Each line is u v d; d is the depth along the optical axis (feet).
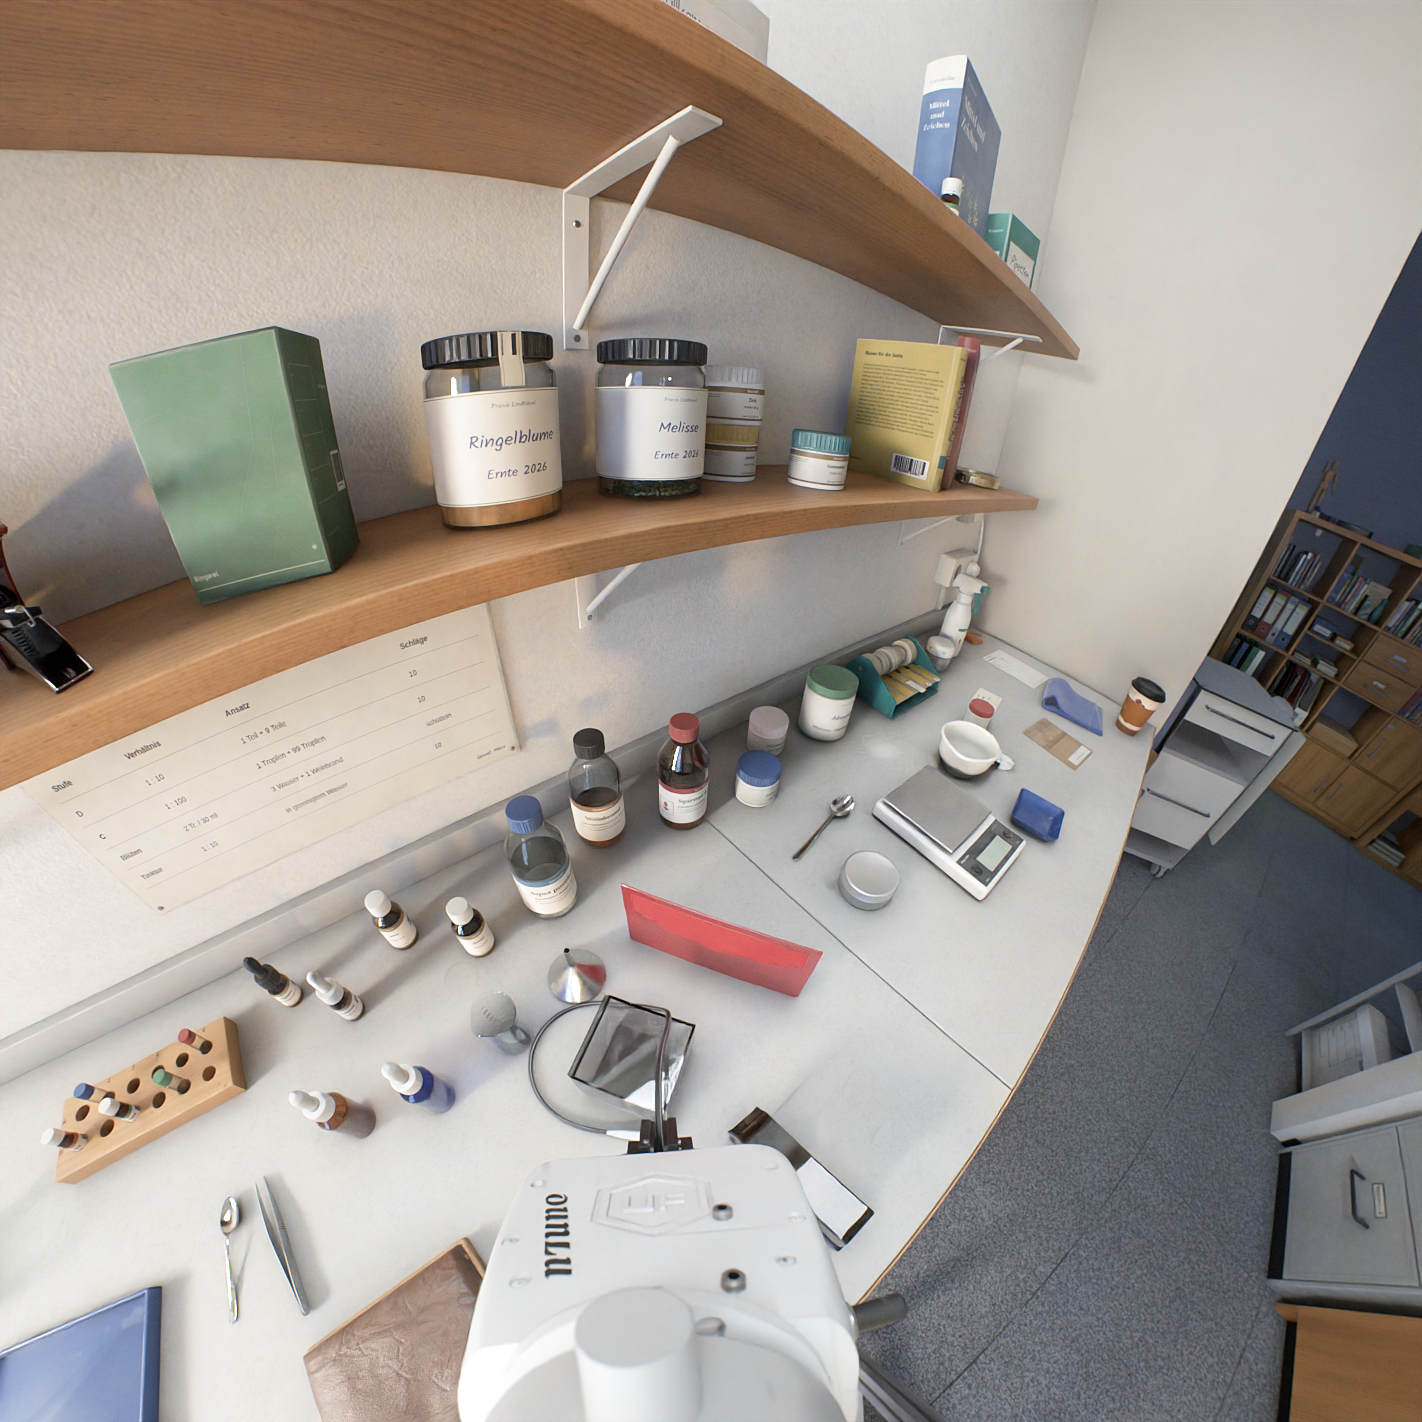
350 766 1.314
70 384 0.439
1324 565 5.426
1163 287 1.740
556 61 0.378
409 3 0.248
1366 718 5.326
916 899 1.761
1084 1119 3.042
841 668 2.468
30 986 0.737
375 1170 0.893
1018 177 1.605
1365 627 4.969
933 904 1.742
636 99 0.478
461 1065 1.180
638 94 0.465
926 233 0.913
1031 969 1.500
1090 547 2.911
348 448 0.898
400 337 0.827
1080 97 1.426
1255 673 7.163
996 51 1.056
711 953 1.434
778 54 0.783
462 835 1.717
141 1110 0.763
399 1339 0.550
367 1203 0.821
